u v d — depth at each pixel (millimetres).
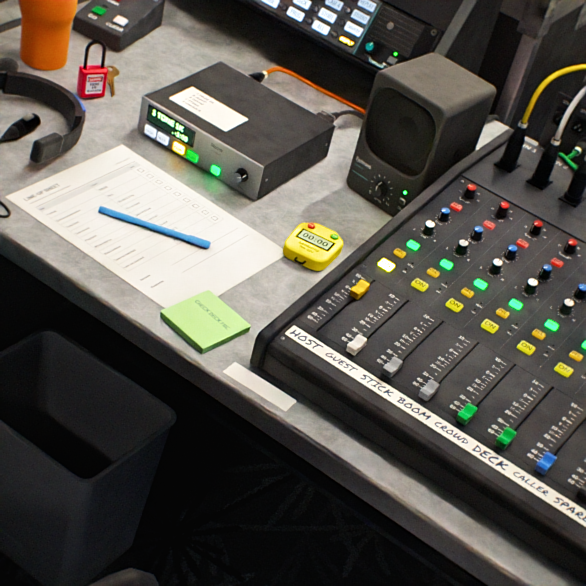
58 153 1729
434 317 1533
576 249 1643
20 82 1817
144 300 1560
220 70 1897
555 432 1430
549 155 1705
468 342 1510
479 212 1673
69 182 1712
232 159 1750
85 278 1570
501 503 1363
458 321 1532
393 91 1716
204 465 2406
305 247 1673
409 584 2286
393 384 1453
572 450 1415
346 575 2273
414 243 1613
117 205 1694
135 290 1571
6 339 2191
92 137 1805
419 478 1421
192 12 2138
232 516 2325
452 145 1735
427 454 1396
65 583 2094
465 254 1615
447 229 1643
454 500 1406
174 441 2438
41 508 2016
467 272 1592
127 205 1698
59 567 2070
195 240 1655
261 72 1966
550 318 1553
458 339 1512
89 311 1567
